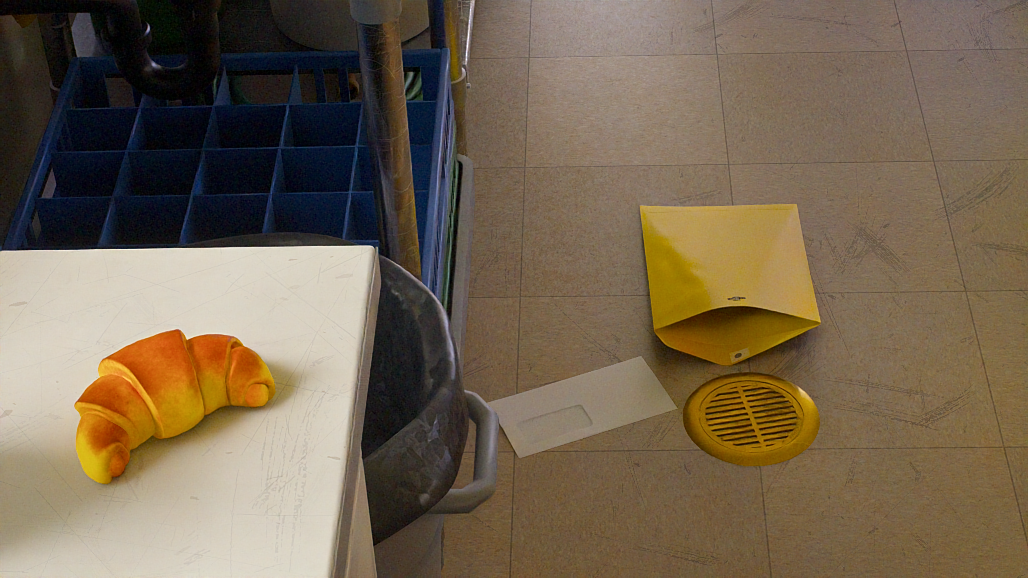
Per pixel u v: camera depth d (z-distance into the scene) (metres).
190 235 2.273
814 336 2.552
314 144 2.470
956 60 3.057
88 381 1.181
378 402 1.827
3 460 1.130
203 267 1.265
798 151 2.881
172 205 2.297
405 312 1.736
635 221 2.762
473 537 2.293
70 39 2.602
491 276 2.677
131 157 2.371
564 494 2.343
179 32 2.701
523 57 3.112
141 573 1.056
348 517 1.115
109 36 2.140
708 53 3.101
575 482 2.358
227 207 2.298
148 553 1.067
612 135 2.932
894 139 2.895
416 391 1.750
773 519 2.297
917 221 2.737
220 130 2.458
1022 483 2.327
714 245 2.659
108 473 1.106
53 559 1.067
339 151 2.359
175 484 1.109
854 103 2.974
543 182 2.844
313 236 1.812
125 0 2.115
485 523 2.311
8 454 1.134
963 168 2.831
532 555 2.267
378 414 1.832
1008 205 2.758
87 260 1.276
